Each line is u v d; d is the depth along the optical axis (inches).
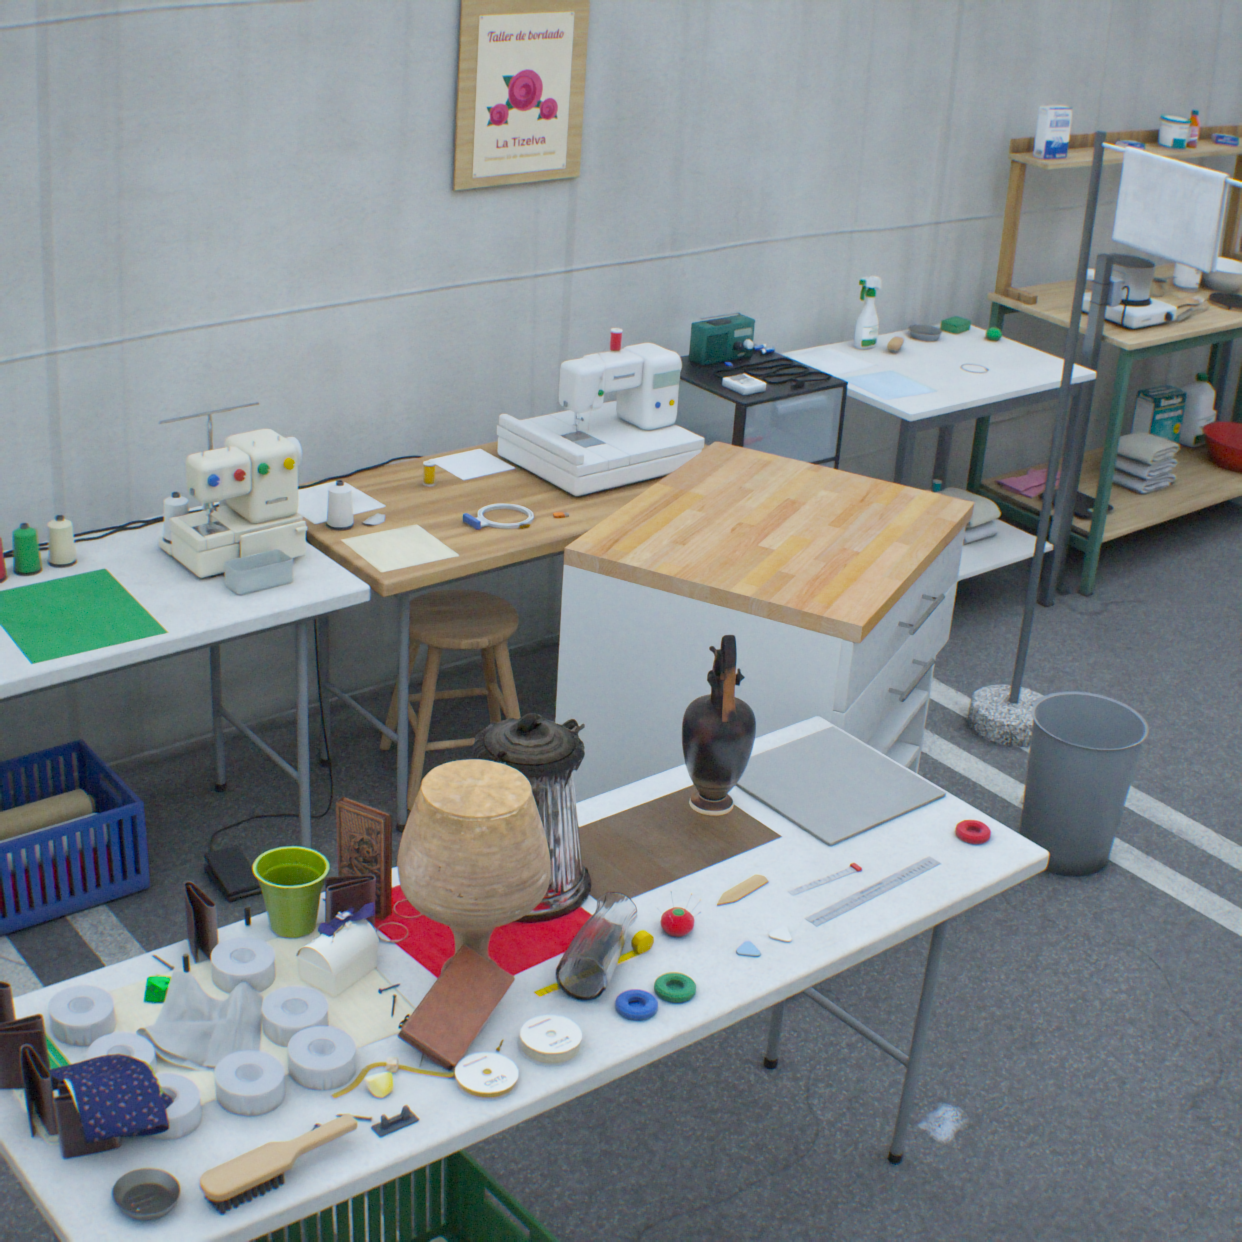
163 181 161.41
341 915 107.66
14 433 161.04
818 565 148.30
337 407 182.96
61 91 151.44
